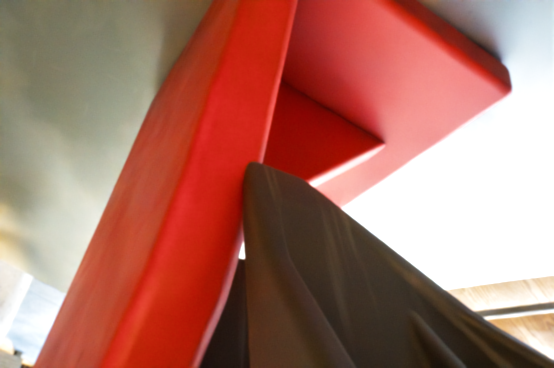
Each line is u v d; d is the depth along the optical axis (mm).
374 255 79
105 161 250
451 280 288
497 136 199
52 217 300
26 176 270
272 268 60
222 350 85
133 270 79
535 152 202
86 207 286
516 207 230
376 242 82
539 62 171
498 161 209
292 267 62
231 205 81
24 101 225
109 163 250
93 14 183
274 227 70
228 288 77
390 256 80
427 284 77
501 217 237
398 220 251
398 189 232
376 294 71
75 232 310
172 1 173
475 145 204
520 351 70
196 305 73
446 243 260
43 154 253
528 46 167
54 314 2913
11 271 579
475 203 232
